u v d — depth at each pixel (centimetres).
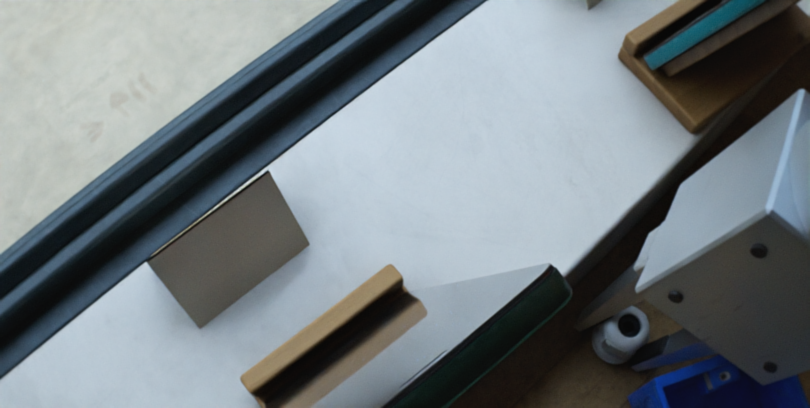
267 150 37.6
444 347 16.1
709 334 27.6
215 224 30.8
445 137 36.8
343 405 17.6
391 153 36.4
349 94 38.9
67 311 33.9
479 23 39.9
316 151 36.6
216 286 32.2
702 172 29.3
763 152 24.1
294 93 37.5
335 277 33.7
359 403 16.6
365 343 25.3
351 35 38.7
